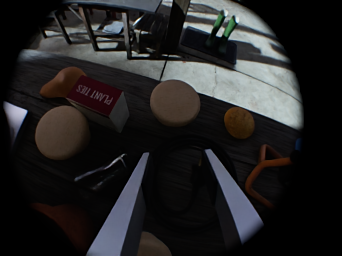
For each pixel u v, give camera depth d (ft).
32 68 1.025
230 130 0.918
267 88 4.714
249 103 4.409
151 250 0.552
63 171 0.804
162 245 0.576
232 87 4.553
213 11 6.016
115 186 0.805
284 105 4.554
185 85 0.840
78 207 0.713
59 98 0.956
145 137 0.915
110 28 4.189
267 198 0.836
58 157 0.657
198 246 0.723
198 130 0.959
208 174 0.263
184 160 0.886
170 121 0.764
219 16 4.156
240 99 4.425
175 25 3.750
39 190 0.750
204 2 6.247
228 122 0.924
